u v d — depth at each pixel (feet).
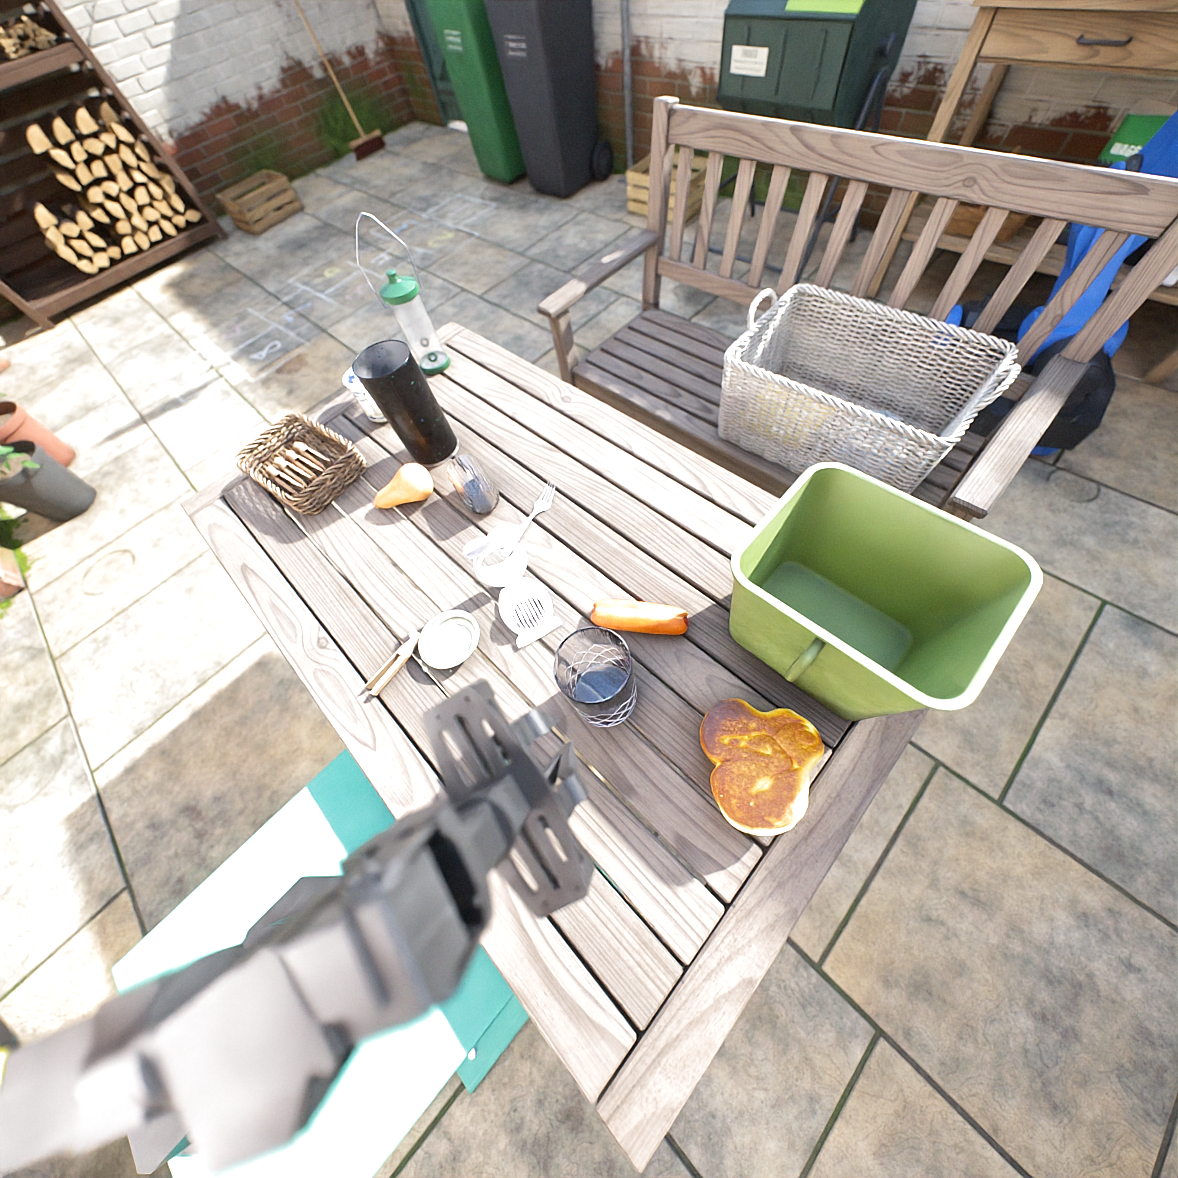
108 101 9.536
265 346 8.373
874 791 1.687
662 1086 1.383
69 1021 3.665
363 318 8.412
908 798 3.681
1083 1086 2.829
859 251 7.461
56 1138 0.546
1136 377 5.475
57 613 5.819
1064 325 4.582
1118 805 3.486
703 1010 1.454
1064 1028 2.958
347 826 2.083
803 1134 2.877
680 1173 2.863
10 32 7.805
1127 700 3.823
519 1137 3.027
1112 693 3.862
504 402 3.039
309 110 11.907
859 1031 3.069
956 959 3.182
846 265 7.318
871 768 1.725
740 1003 1.451
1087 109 5.434
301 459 2.876
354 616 2.358
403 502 2.643
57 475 6.337
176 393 7.979
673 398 4.229
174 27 9.732
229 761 4.561
